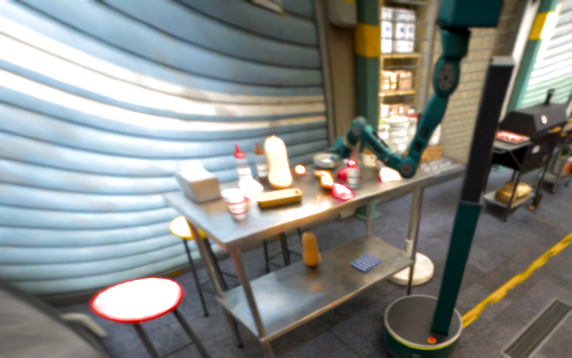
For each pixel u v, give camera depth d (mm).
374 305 2549
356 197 1549
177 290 1435
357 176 1582
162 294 1412
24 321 1669
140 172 2169
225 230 1240
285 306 1811
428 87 1947
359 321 2403
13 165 1980
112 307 1328
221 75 2231
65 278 2237
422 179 1809
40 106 1947
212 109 2255
